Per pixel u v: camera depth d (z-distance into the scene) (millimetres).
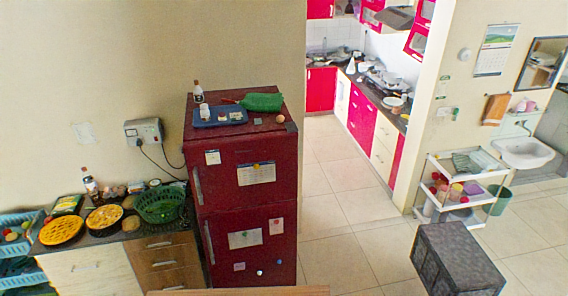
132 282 2345
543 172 4110
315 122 5131
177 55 2074
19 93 1976
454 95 2772
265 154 1758
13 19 1775
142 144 2215
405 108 3670
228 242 2048
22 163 2209
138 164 2418
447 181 3105
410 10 3620
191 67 2134
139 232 2123
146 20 1928
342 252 3049
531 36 2636
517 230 3298
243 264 2190
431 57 2665
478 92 2817
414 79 4000
